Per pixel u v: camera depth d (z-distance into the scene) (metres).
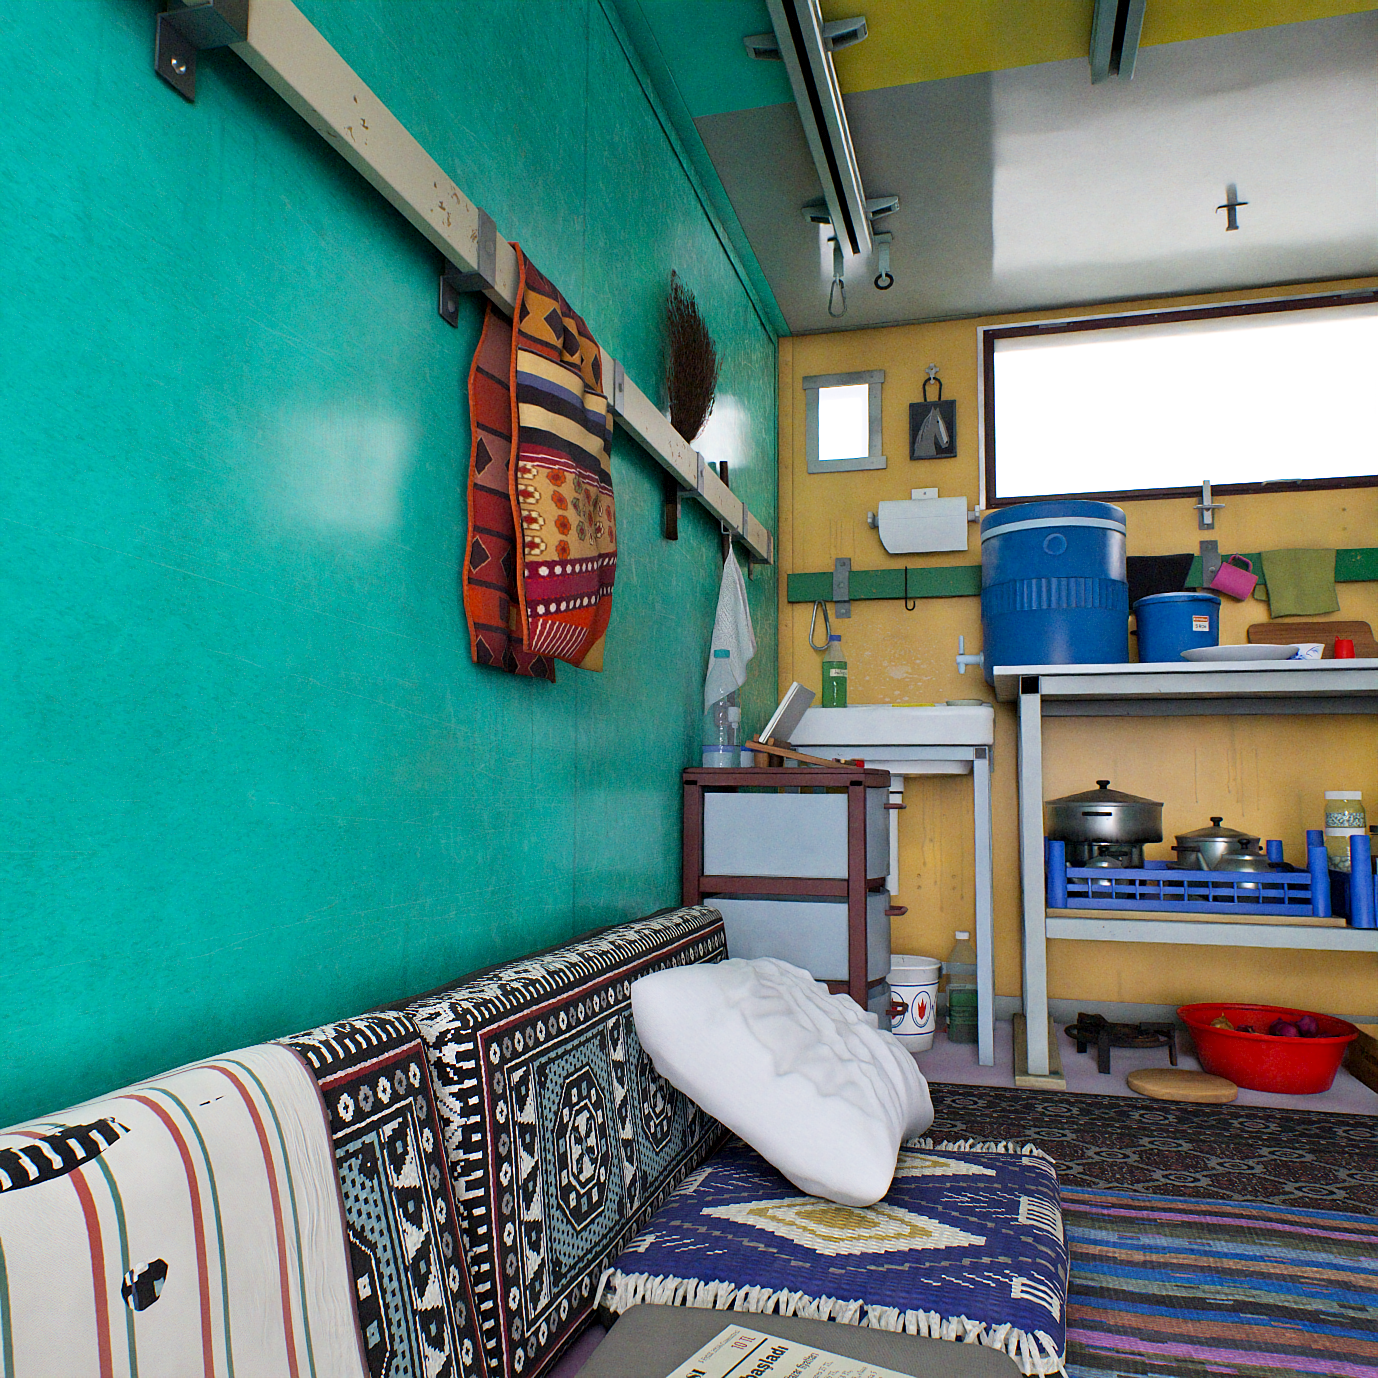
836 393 3.259
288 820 1.027
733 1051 1.396
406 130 1.158
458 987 1.166
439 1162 0.950
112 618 0.829
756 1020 1.433
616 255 1.943
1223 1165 1.799
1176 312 3.033
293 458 1.043
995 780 3.050
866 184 2.494
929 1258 1.219
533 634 1.365
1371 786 2.817
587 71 1.815
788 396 3.295
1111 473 3.026
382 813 1.179
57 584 0.782
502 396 1.425
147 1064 0.857
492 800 1.435
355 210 1.152
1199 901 2.317
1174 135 2.307
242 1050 0.809
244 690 0.970
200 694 0.917
